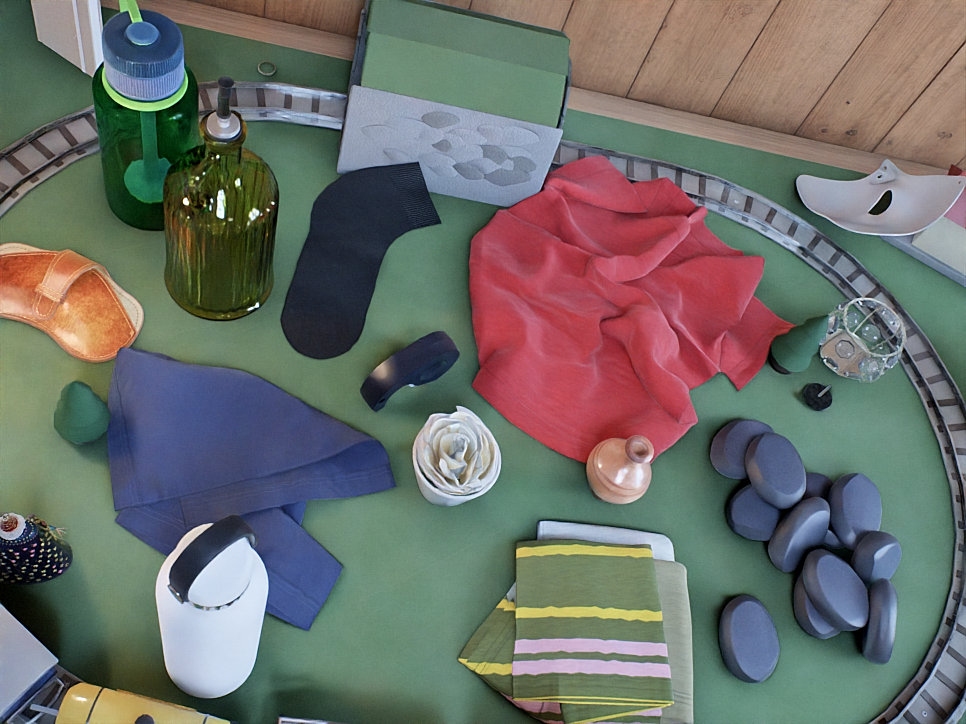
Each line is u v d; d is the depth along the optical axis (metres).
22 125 1.050
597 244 1.142
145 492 0.885
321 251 1.058
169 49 0.853
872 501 1.014
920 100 1.250
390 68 1.023
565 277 1.088
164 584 0.674
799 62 1.211
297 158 1.110
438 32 1.037
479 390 1.021
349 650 0.876
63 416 0.868
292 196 1.085
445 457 0.888
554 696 0.875
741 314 1.130
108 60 0.847
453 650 0.897
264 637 0.865
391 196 1.111
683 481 1.030
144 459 0.891
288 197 1.083
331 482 0.938
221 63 1.148
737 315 1.123
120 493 0.887
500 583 0.935
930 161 1.341
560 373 1.045
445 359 0.983
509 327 1.044
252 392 0.949
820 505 0.985
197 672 0.751
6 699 0.725
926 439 1.125
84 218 1.015
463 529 0.952
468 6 1.171
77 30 1.049
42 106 1.067
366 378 1.003
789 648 0.970
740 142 1.282
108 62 0.849
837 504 1.003
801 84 1.241
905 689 0.974
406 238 1.093
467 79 1.035
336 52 1.198
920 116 1.273
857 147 1.328
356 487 0.945
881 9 1.138
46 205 1.013
